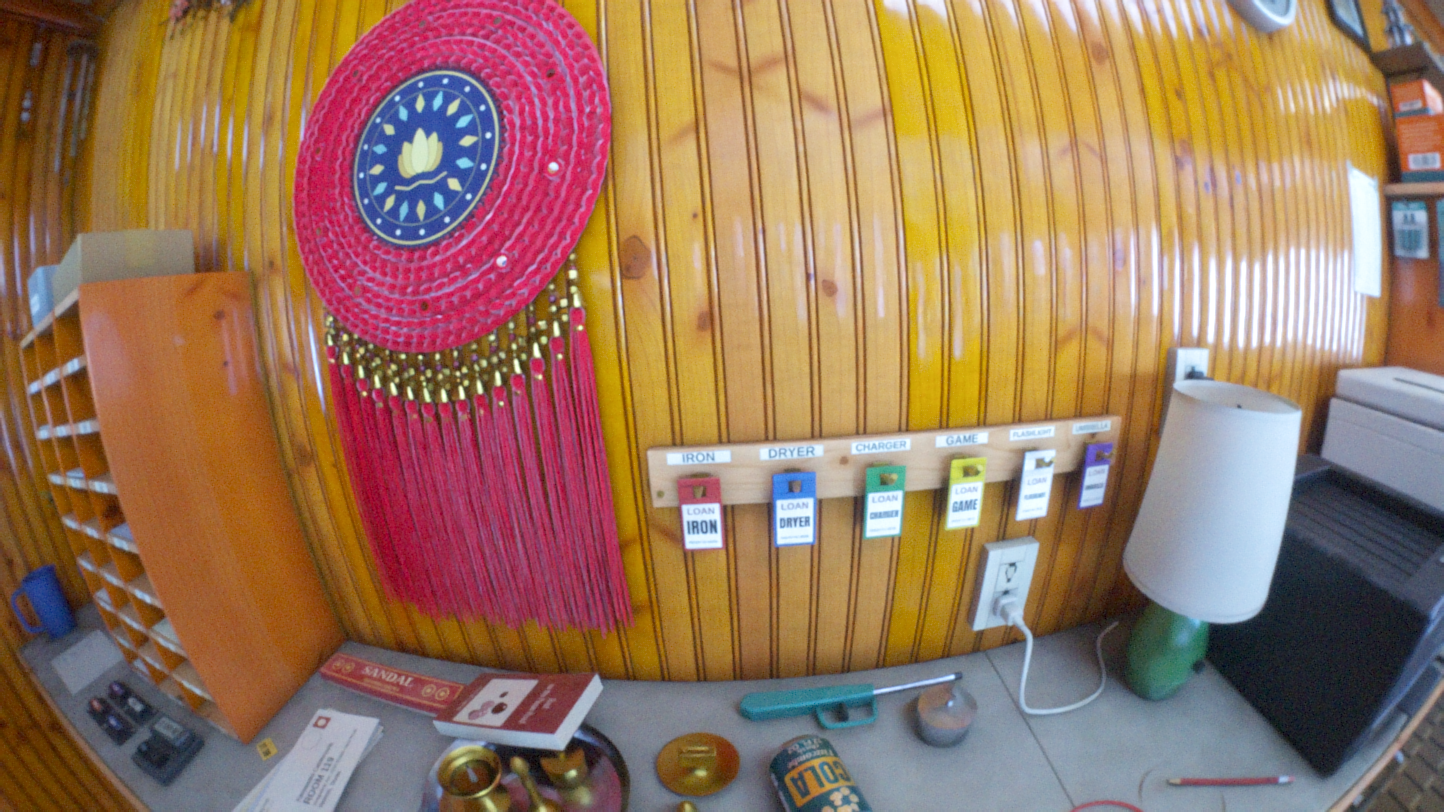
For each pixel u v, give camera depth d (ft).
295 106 1.332
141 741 0.874
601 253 1.445
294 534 1.722
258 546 1.490
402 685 1.604
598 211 1.414
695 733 1.492
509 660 1.866
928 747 1.309
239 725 1.125
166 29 1.163
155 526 0.984
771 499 1.547
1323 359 1.261
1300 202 1.094
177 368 1.136
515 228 1.379
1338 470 1.030
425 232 1.394
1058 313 1.391
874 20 1.203
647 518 1.649
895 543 1.624
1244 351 1.332
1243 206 1.173
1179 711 1.026
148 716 1.006
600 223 1.423
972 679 1.571
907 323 1.450
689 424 1.559
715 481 1.471
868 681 1.688
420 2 1.178
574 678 1.605
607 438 1.586
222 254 1.499
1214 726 0.882
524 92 1.272
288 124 1.352
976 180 1.314
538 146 1.310
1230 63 0.996
